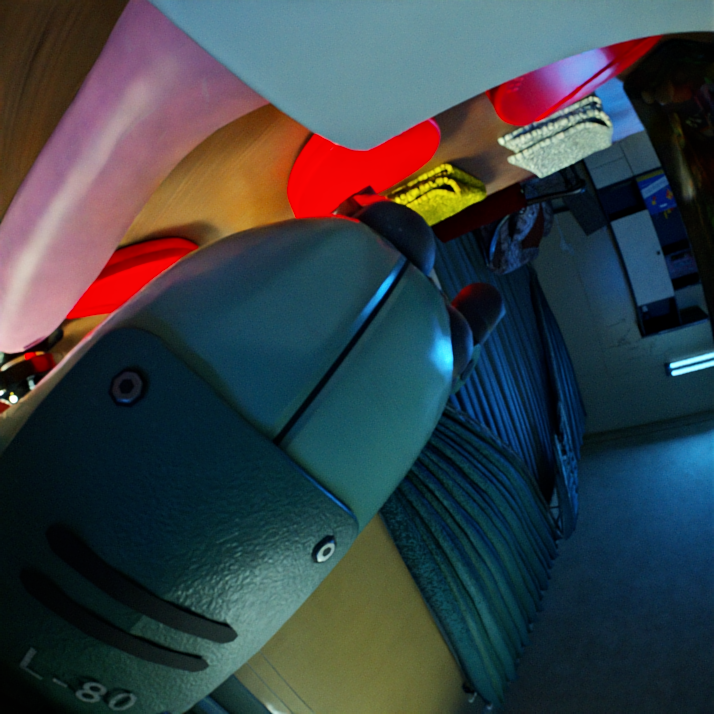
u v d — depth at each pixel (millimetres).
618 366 3666
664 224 2904
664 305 3163
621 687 1315
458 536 1396
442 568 1255
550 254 3725
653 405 3537
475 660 1298
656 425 3554
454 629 1280
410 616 1365
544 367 3419
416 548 1235
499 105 116
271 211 178
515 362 2763
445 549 1311
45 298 63
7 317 63
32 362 145
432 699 1328
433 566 1207
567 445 2736
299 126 110
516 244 2648
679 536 2112
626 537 2446
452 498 1449
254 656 857
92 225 52
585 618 1960
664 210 2660
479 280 2589
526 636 1638
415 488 1315
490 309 91
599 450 3814
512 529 1781
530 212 2275
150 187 53
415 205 222
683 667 1153
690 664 1135
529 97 113
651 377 3473
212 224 161
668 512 2405
